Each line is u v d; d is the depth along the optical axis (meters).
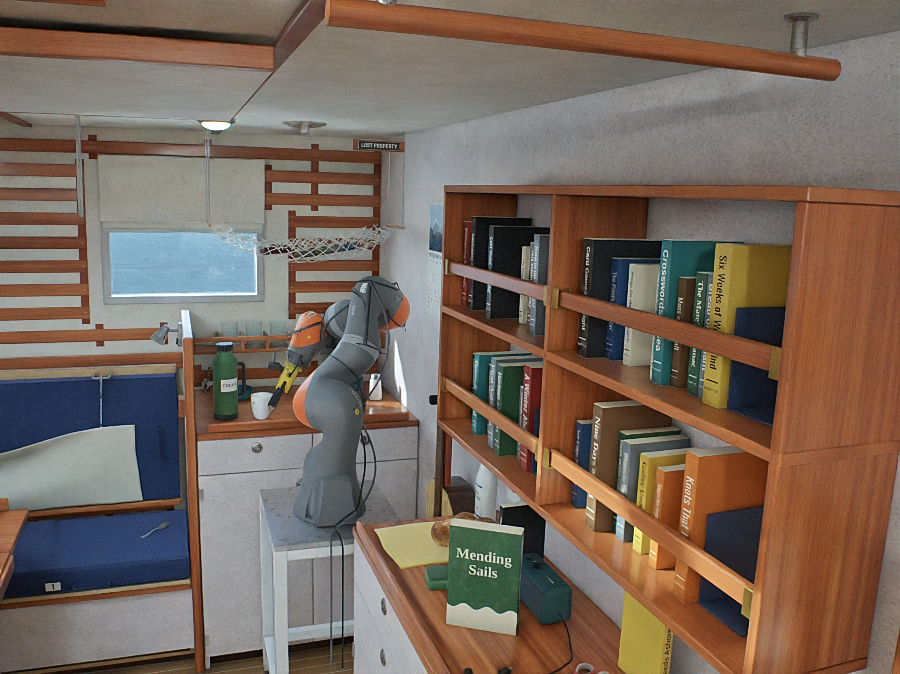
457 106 2.073
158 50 1.143
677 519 1.304
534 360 1.924
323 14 0.981
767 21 0.977
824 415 0.946
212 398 3.231
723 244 1.106
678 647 1.479
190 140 3.189
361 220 3.477
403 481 3.052
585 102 1.760
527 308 1.768
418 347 3.021
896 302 0.955
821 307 0.914
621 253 1.443
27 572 2.684
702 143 1.375
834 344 0.931
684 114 1.421
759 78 1.233
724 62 0.903
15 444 3.040
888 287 0.946
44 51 1.092
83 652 2.814
